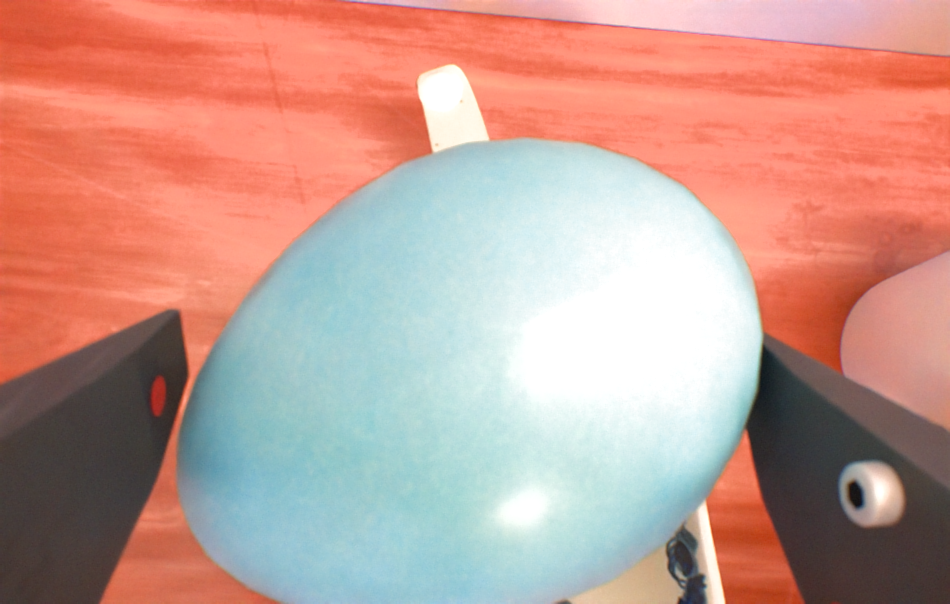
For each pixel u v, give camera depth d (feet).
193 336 0.948
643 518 0.291
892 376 0.848
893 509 0.255
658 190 0.310
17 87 0.962
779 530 0.328
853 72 1.015
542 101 0.992
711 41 1.009
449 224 0.285
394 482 0.273
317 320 0.287
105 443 0.291
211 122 0.970
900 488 0.255
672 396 0.279
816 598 0.304
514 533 0.277
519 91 0.992
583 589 0.319
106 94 0.967
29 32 0.968
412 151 0.979
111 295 0.947
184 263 0.955
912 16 0.924
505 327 0.267
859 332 0.931
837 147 1.005
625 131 0.994
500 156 0.311
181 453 0.333
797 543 0.315
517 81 0.993
